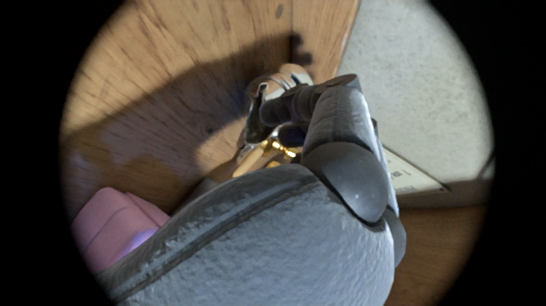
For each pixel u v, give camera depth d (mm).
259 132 250
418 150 300
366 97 277
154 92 120
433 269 314
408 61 187
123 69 93
